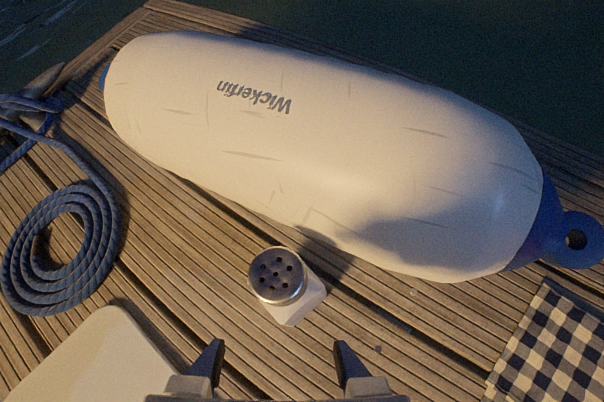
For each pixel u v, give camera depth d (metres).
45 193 0.373
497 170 0.164
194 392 0.105
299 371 0.249
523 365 0.225
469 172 0.164
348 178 0.184
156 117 0.234
